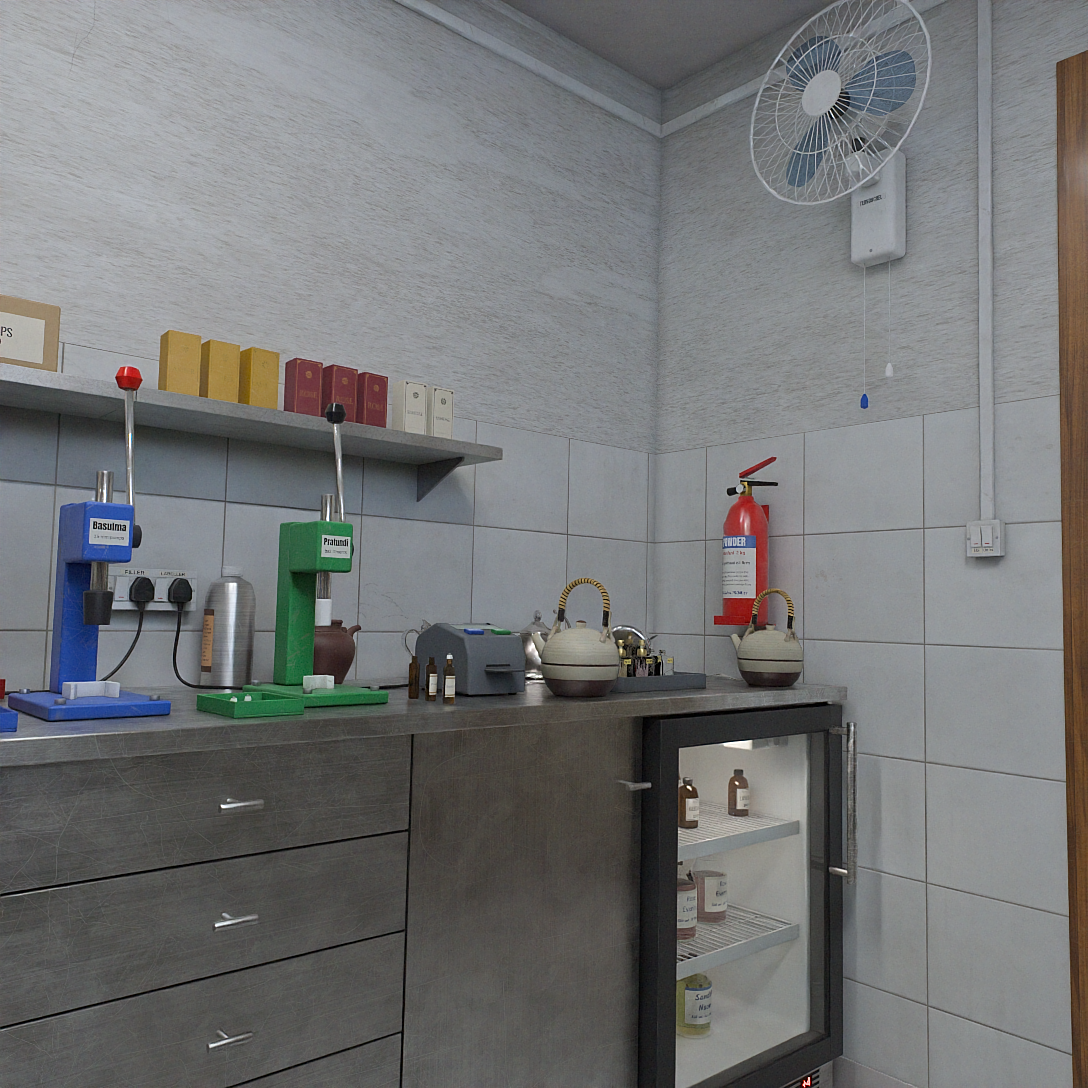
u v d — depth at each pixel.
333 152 2.033
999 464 1.959
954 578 2.014
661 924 1.706
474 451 1.994
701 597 2.519
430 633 1.749
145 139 1.774
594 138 2.559
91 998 1.119
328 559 1.503
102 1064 1.124
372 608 2.053
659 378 2.682
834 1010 2.054
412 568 2.125
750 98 2.503
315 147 2.005
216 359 1.684
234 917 1.207
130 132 1.756
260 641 1.883
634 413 2.622
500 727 1.533
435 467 2.088
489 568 2.268
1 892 1.062
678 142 2.685
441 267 2.209
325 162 2.020
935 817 2.013
